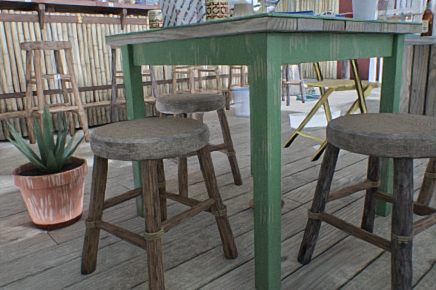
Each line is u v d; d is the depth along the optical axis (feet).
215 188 3.694
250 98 6.214
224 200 5.489
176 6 3.746
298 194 5.599
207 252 4.056
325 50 3.381
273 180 3.064
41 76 8.685
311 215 3.622
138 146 2.996
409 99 8.152
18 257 4.096
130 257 4.012
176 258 3.957
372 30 3.540
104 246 4.275
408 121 3.326
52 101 10.558
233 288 3.417
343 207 5.112
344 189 3.835
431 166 4.638
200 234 4.465
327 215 3.536
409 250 2.853
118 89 11.831
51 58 10.373
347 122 3.381
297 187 5.906
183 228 4.636
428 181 4.662
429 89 7.798
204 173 3.663
